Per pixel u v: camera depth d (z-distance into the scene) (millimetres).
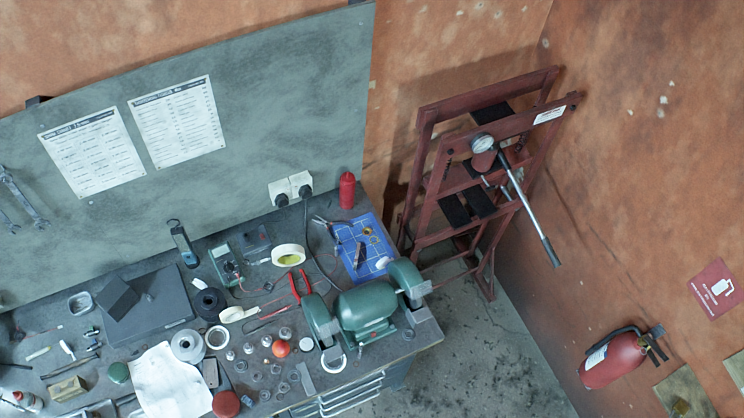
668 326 1747
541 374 2647
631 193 1732
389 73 1708
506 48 1865
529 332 2761
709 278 1504
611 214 1866
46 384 1628
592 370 2013
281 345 1710
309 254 1937
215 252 1882
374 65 1646
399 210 2544
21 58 1069
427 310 1721
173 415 1597
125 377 1637
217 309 1740
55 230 1516
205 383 1667
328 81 1549
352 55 1504
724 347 1512
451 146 1591
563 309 2379
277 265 1886
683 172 1484
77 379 1583
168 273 1815
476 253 2984
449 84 1897
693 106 1367
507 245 2678
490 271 2719
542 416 2536
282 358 1740
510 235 2616
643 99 1538
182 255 1808
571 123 1905
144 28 1176
